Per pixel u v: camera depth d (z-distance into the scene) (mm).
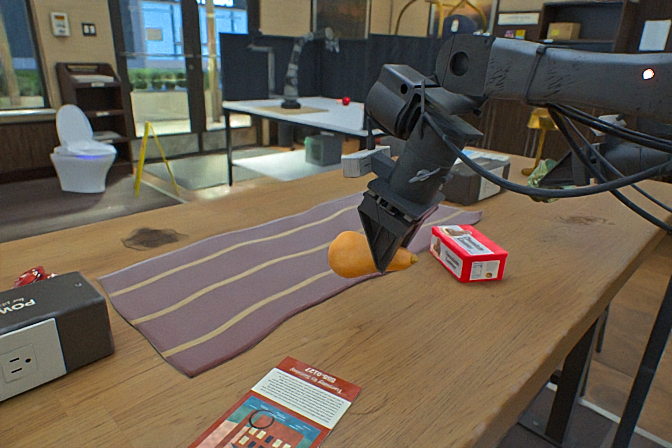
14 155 4041
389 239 567
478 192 1104
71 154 3740
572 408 1501
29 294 495
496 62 418
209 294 653
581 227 975
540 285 721
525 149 3801
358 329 589
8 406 447
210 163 5028
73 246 791
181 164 4938
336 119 3342
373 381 498
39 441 410
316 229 902
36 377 464
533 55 392
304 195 1112
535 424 1635
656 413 1730
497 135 3944
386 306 644
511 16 5775
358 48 4252
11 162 4040
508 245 868
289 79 3595
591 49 5272
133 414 442
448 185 1098
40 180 4204
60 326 471
